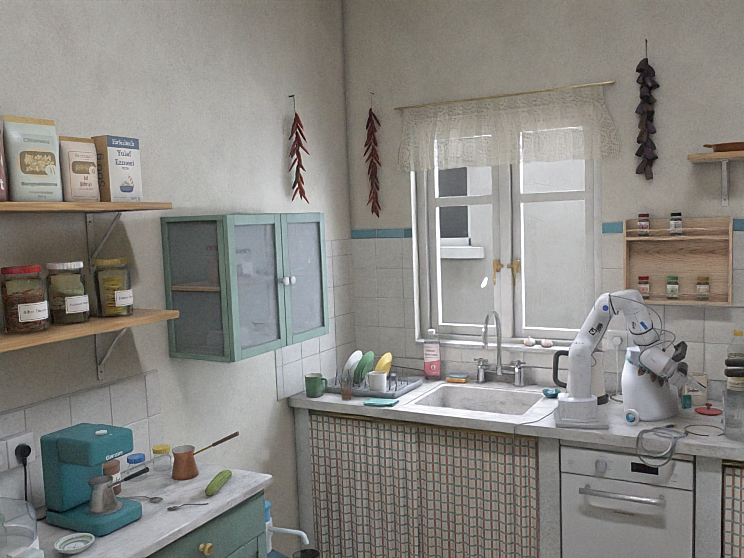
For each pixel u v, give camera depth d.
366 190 3.532
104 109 2.229
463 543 2.860
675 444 2.344
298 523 3.217
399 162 3.400
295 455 3.188
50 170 1.898
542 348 3.157
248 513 2.164
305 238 2.714
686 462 2.368
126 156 2.123
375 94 3.452
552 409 2.786
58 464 1.884
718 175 2.760
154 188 2.418
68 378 2.125
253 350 2.430
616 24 2.884
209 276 2.370
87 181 2.009
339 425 3.067
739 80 2.692
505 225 3.262
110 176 2.067
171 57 2.480
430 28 3.278
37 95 2.021
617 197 2.952
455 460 2.829
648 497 2.442
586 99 2.937
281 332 2.573
